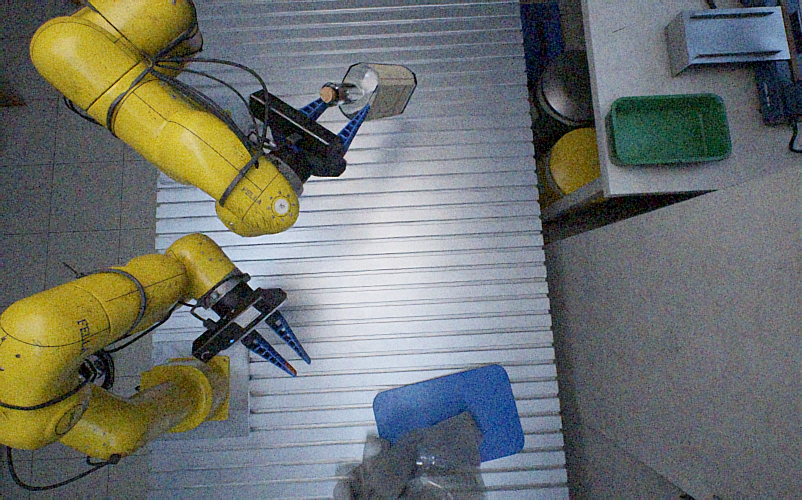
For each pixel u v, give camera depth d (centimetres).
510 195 86.9
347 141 57.0
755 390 51.9
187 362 76.4
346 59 91.2
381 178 88.4
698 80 83.8
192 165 39.9
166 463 79.7
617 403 84.9
